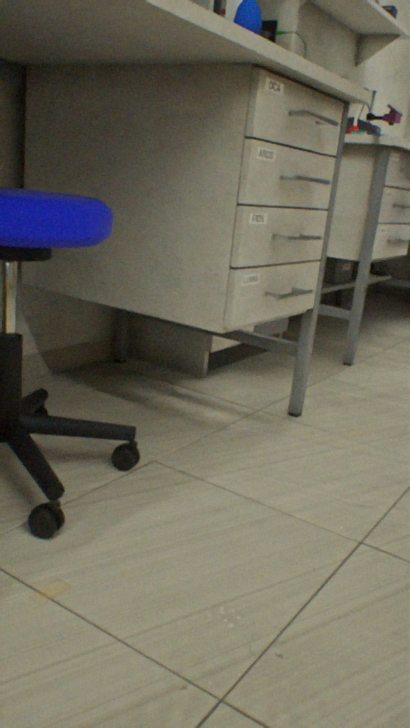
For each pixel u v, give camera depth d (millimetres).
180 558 1004
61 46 1176
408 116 3783
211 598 915
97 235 1026
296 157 1332
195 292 1299
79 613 855
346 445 1530
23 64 1442
